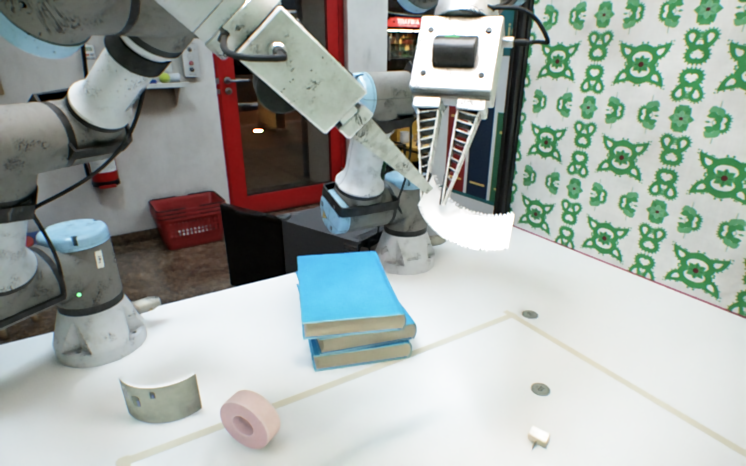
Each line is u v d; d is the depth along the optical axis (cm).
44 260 59.5
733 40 72.8
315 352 66.1
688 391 62.3
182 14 29.6
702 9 75.5
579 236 104.7
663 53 81.9
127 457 52.0
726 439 54.4
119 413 58.4
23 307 56.6
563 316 80.4
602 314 80.9
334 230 86.6
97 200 285.7
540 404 60.3
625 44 87.2
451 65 45.3
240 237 227.4
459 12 45.7
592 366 67.5
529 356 69.9
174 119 295.0
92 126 47.9
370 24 347.9
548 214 110.8
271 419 51.6
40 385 63.1
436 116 46.6
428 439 54.9
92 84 45.2
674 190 85.2
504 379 65.0
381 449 53.4
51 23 30.9
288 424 57.0
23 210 47.2
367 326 65.4
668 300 85.3
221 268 269.2
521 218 118.3
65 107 47.3
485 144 147.7
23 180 45.3
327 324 64.1
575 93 98.2
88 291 64.8
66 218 279.5
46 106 46.5
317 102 32.5
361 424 57.1
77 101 46.6
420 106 47.0
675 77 81.1
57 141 46.1
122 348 68.7
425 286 90.7
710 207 80.6
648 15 82.7
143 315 80.2
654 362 68.3
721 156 77.6
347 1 332.1
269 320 79.1
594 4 90.6
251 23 29.7
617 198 95.1
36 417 57.5
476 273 95.9
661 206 87.8
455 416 58.4
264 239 217.6
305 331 65.1
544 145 107.7
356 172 80.8
